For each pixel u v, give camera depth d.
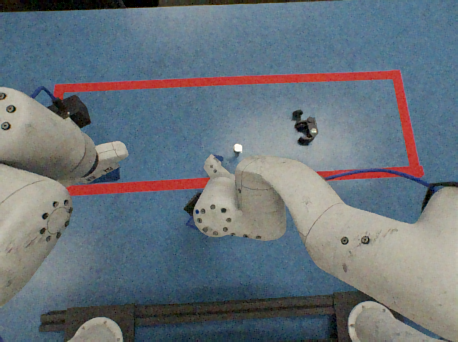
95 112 0.881
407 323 0.747
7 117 0.256
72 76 0.910
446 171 0.846
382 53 0.940
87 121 0.433
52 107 0.426
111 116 0.878
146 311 0.711
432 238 0.234
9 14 0.963
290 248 0.789
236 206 0.437
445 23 0.970
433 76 0.921
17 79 0.906
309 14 0.974
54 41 0.940
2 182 0.246
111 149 0.426
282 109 0.888
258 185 0.399
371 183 0.835
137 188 0.825
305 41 0.948
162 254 0.783
